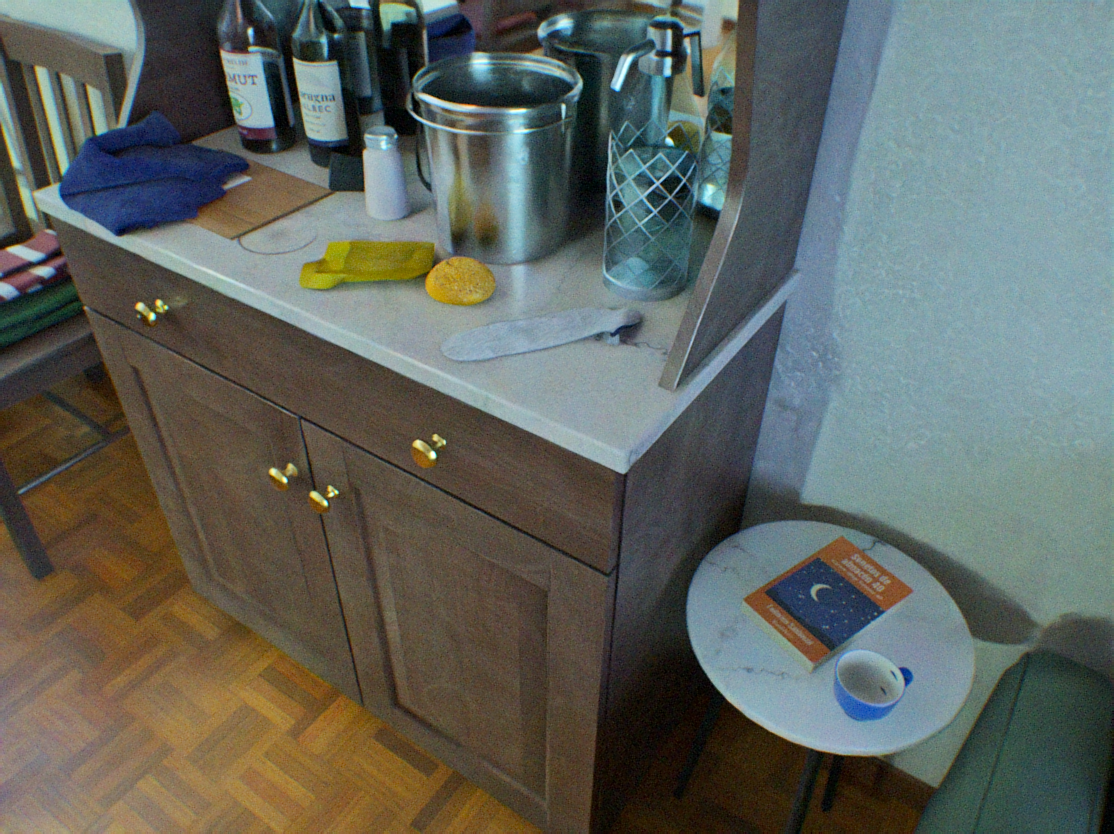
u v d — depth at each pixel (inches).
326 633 54.96
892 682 36.20
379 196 42.65
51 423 85.08
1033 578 42.69
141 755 58.40
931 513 44.09
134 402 53.09
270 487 48.77
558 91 40.49
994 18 31.47
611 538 33.49
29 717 60.48
